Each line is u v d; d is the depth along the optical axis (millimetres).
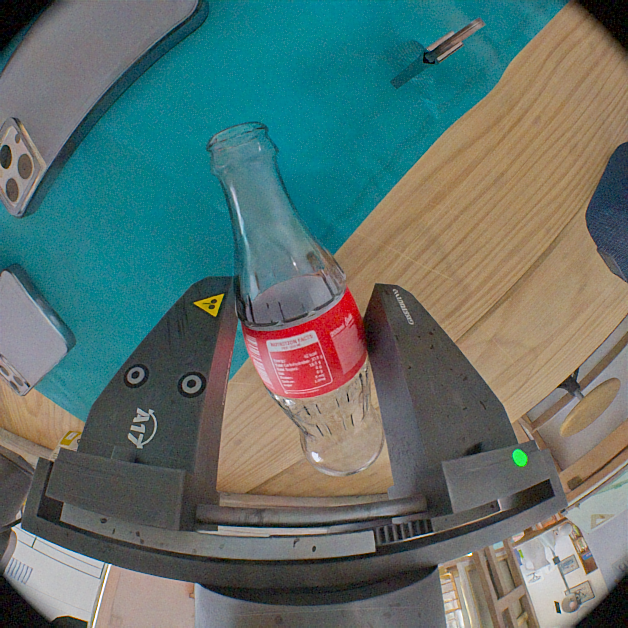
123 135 89
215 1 62
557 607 705
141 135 90
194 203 109
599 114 79
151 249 119
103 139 88
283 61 80
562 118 86
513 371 178
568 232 120
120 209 107
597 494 578
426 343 87
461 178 108
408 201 114
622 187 79
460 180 108
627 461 502
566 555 2573
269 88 86
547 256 128
